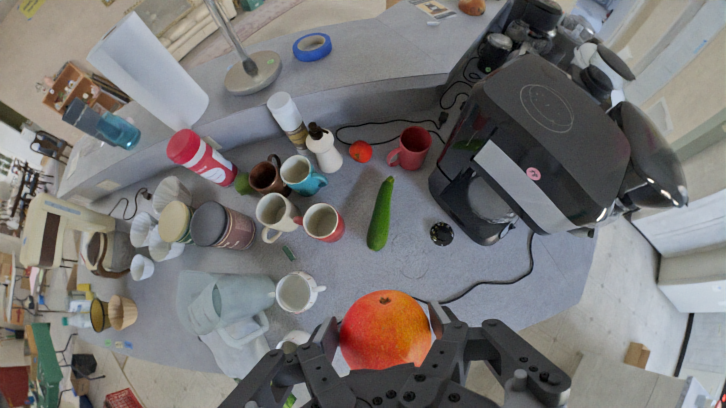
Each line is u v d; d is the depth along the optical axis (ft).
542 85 0.726
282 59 1.657
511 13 1.887
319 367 0.257
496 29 2.546
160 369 3.660
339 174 1.843
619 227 4.225
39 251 0.755
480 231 1.471
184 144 1.248
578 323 3.613
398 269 1.561
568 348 3.454
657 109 3.286
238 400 0.198
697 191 1.865
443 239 1.545
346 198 1.767
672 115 2.667
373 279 1.547
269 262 1.625
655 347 2.807
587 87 1.347
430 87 1.726
